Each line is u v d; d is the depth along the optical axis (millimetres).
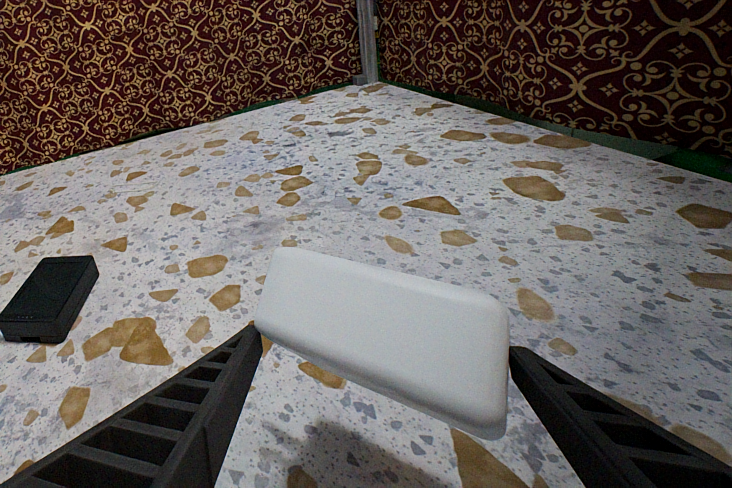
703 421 182
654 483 74
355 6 733
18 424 268
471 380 106
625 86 382
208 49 742
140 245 433
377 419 216
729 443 173
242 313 308
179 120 785
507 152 420
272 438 220
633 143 1287
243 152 595
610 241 284
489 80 535
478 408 103
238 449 219
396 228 354
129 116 799
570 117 431
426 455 196
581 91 415
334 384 239
